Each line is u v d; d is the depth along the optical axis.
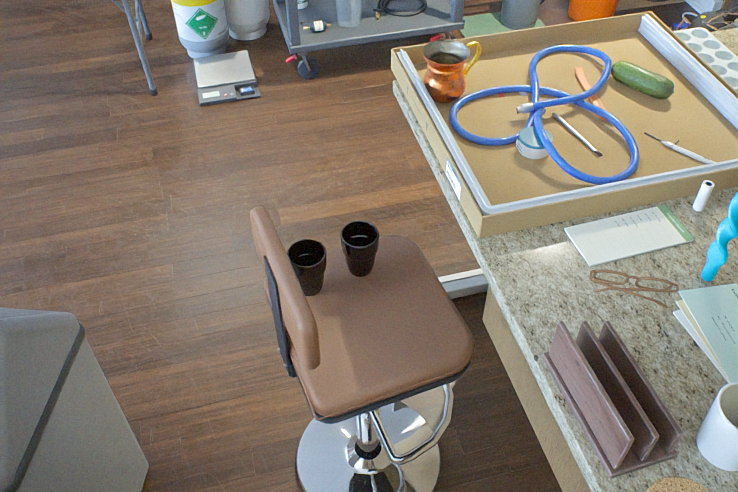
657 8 3.598
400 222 2.550
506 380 2.092
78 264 2.425
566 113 1.459
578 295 1.133
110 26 3.522
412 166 2.761
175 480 1.887
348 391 1.328
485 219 1.191
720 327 1.079
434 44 1.464
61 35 3.469
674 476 0.922
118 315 2.272
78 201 2.643
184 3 3.076
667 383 1.019
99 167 2.776
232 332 2.222
